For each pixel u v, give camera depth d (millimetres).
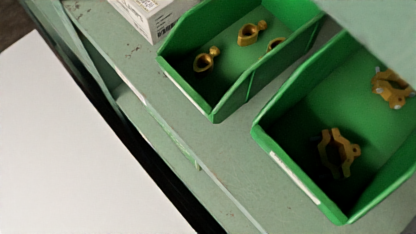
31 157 841
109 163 839
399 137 427
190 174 777
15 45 969
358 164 413
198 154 421
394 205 398
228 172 413
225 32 483
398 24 78
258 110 443
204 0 397
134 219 790
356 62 469
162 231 781
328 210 328
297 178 354
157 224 786
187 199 1132
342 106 443
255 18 494
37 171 828
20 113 886
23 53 958
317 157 408
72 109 892
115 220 788
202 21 426
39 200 801
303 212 396
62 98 904
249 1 472
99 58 728
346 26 93
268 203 399
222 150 423
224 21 466
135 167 837
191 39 441
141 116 829
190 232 781
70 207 797
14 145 852
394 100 429
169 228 783
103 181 822
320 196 330
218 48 473
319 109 441
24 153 845
